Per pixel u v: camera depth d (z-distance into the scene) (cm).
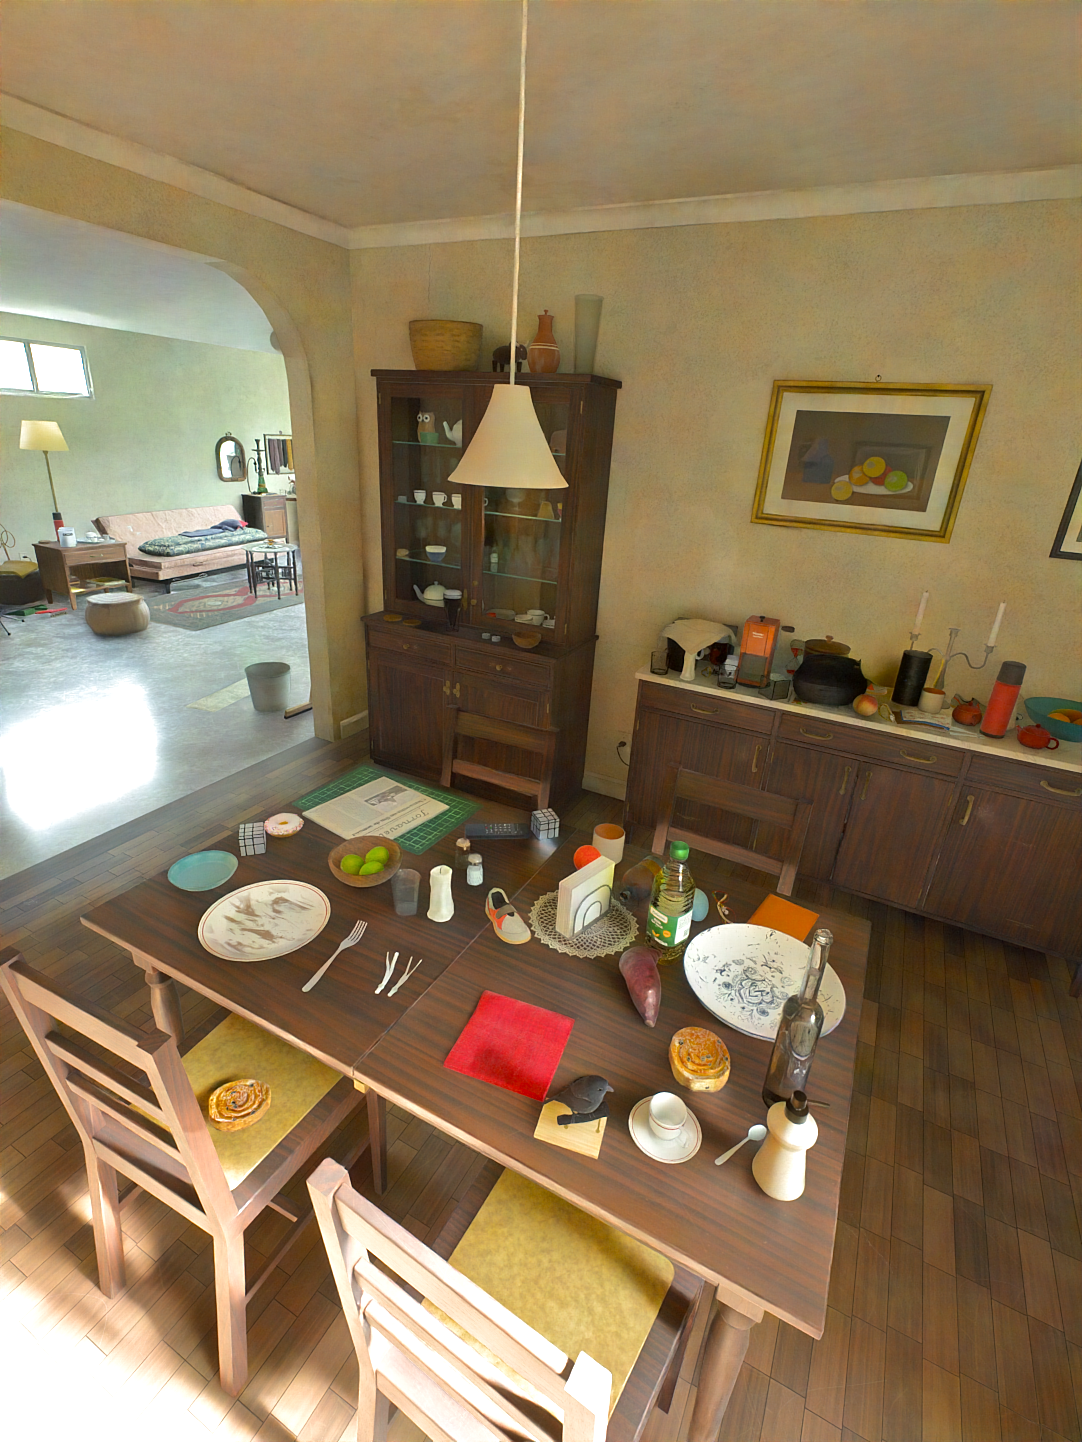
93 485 732.6
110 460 742.2
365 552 391.0
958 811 243.9
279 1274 153.0
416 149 228.1
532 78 177.7
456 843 166.9
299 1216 144.3
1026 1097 206.7
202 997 224.1
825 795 264.2
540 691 310.2
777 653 302.3
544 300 300.8
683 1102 106.5
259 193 281.2
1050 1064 218.6
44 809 322.1
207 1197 115.0
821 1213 97.7
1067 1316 154.2
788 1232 95.0
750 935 146.7
